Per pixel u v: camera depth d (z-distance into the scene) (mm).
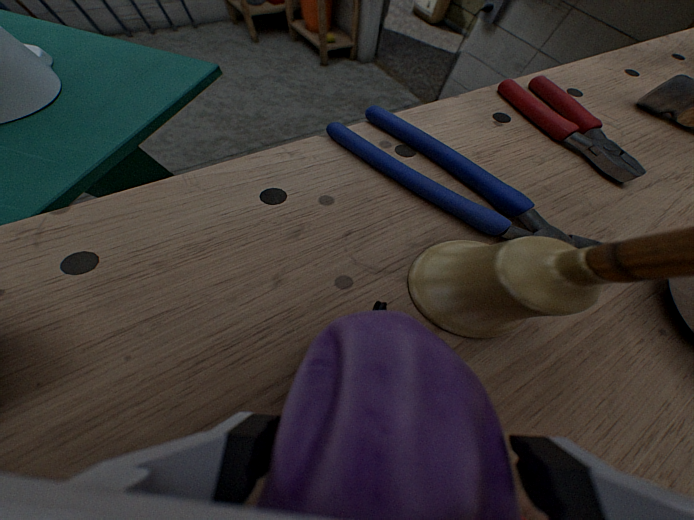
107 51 247
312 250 132
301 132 1363
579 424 110
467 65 1161
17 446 88
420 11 2011
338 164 159
